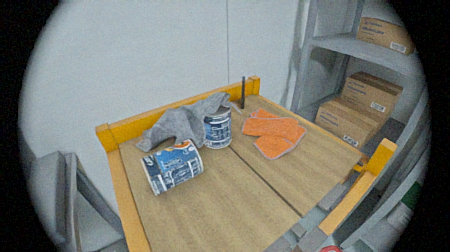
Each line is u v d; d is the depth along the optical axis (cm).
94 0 38.7
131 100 57.5
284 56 88.8
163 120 43.2
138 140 55.2
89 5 38.6
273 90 97.3
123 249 80.3
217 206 37.5
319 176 42.5
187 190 40.8
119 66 50.4
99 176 63.7
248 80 75.4
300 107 124.2
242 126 59.3
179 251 30.5
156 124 42.6
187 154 38.7
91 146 56.7
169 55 57.3
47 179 37.5
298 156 48.0
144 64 54.3
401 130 89.0
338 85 119.7
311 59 103.5
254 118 61.6
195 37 59.1
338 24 102.1
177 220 35.2
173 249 30.8
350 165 44.5
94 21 41.2
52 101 43.9
